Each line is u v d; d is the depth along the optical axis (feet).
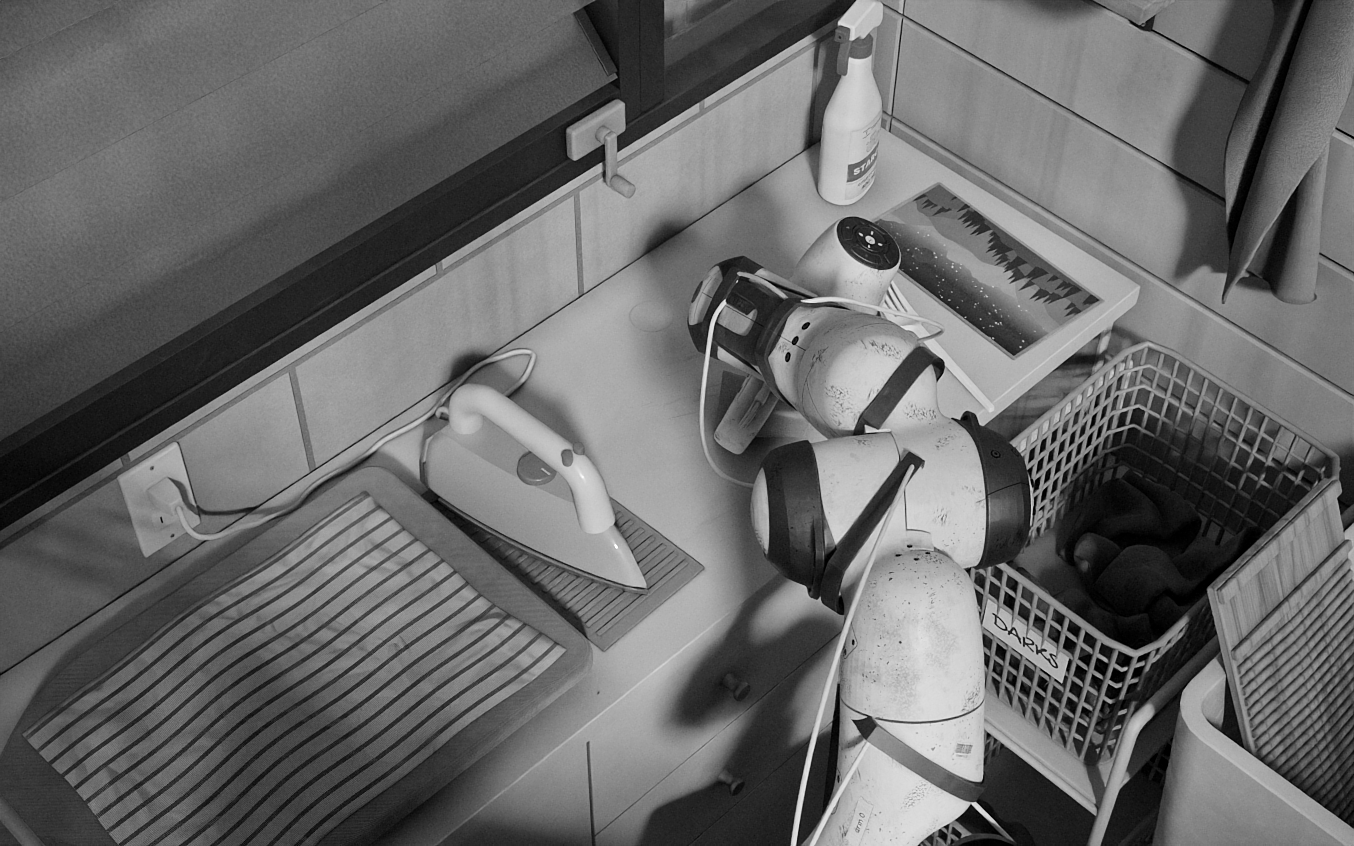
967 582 4.578
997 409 7.083
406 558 6.315
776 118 7.692
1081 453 7.522
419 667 6.034
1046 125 7.456
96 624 6.329
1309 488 7.141
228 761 5.803
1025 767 8.926
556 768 6.136
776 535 4.702
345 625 6.138
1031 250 7.550
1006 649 6.916
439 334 6.893
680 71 7.196
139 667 6.022
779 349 5.302
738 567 6.510
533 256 7.037
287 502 6.678
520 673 6.021
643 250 7.534
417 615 6.166
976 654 4.590
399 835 5.825
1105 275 7.467
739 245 7.559
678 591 6.441
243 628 6.125
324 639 6.102
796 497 4.667
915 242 7.574
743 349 5.423
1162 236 7.325
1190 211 7.151
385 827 5.708
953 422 4.853
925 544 4.652
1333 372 7.067
